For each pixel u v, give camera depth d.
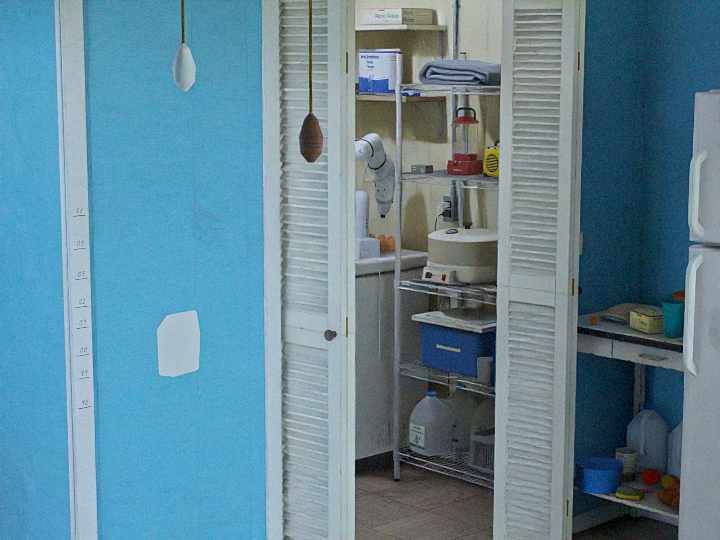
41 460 3.899
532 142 4.815
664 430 5.207
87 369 3.755
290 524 4.322
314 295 4.139
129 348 3.853
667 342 4.695
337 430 4.138
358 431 5.921
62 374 3.767
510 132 4.855
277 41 4.066
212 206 3.990
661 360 4.724
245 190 4.064
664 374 5.375
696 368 4.277
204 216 3.975
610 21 5.117
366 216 5.936
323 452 4.189
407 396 6.099
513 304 4.952
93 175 3.713
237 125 4.018
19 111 3.791
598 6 5.061
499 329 4.981
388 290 5.947
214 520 4.125
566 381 4.830
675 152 5.236
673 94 5.216
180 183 3.906
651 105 5.293
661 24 5.223
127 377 3.859
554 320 4.838
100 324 3.781
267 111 4.071
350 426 4.157
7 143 3.856
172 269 3.921
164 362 3.937
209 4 3.904
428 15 6.025
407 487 5.862
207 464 4.084
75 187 3.666
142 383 3.896
